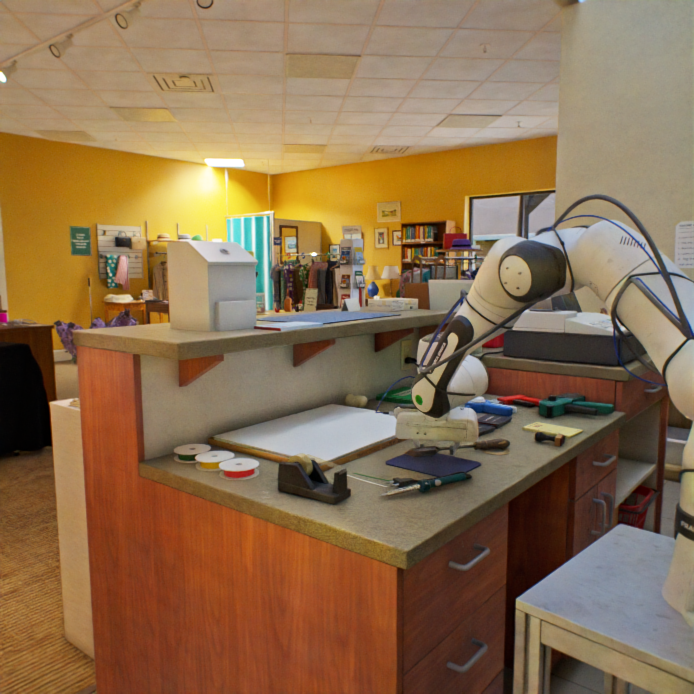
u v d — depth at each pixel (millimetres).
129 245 9101
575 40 4055
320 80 5705
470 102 6484
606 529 2014
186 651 1474
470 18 4305
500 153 8578
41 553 2730
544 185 8242
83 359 1640
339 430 1726
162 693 1560
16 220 7960
